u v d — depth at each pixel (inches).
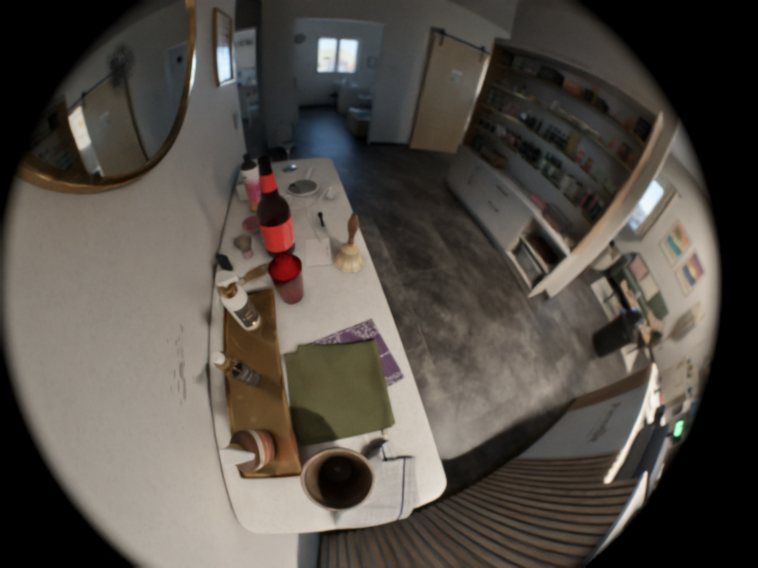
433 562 11.38
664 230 40.75
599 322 66.49
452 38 65.23
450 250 77.75
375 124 115.96
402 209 88.46
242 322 16.77
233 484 10.54
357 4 47.13
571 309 68.83
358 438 14.33
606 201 36.05
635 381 20.86
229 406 14.07
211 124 19.38
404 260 72.34
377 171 106.01
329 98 190.89
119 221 7.09
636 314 38.03
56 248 2.67
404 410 15.85
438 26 59.47
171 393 9.89
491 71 51.70
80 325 3.98
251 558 6.33
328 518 10.10
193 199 17.12
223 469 11.11
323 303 20.71
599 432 19.38
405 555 14.79
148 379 8.10
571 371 52.53
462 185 91.41
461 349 56.31
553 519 8.54
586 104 26.36
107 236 6.17
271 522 9.13
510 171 73.67
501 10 30.15
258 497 10.33
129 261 8.16
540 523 9.40
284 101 90.41
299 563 11.37
